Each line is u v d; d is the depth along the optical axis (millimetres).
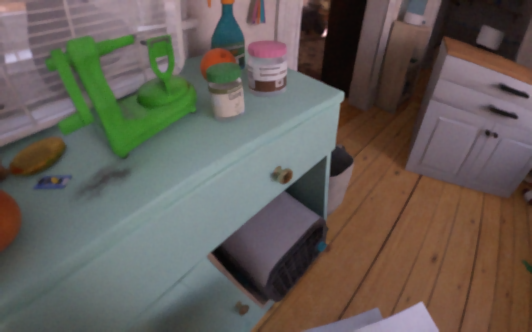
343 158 948
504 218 1172
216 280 260
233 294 312
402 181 1272
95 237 85
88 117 107
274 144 321
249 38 638
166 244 164
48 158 88
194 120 275
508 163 1202
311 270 711
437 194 1244
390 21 1564
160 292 151
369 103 1863
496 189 1313
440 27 3200
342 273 736
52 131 116
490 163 1224
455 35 4105
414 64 1933
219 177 233
